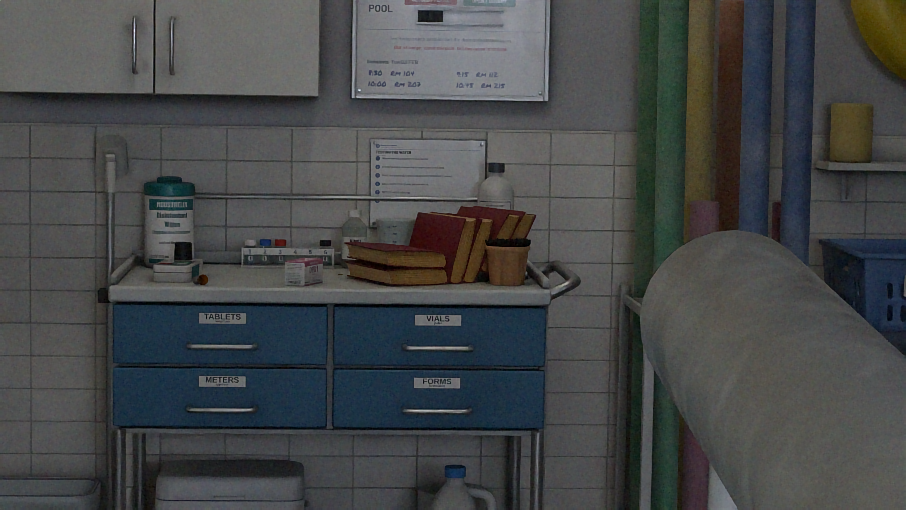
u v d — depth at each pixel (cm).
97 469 491.4
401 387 436.5
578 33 489.5
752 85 451.0
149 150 485.3
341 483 495.4
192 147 485.9
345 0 485.4
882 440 35.9
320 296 433.3
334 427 436.6
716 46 491.9
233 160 486.9
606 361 496.9
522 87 488.0
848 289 465.4
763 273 48.7
